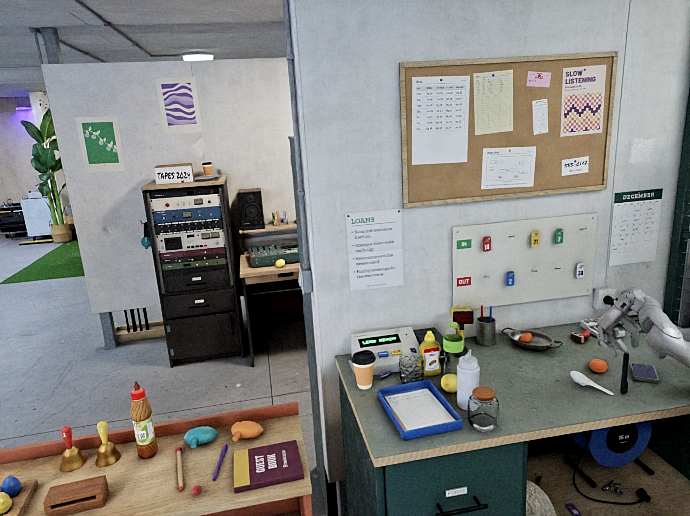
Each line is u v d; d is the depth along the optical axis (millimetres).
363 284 1859
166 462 1416
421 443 1364
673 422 2028
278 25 3992
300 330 4391
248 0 3162
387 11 1648
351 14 1629
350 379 1721
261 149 4098
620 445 1963
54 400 3490
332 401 1954
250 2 3214
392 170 1778
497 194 1864
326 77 1661
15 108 9357
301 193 1775
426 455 1346
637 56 1848
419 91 1718
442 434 1397
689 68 1898
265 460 1370
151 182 3788
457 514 1428
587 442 2082
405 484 1370
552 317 2051
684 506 1860
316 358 2012
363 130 1725
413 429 1377
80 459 1429
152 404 3351
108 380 3719
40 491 1339
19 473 1417
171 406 3311
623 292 1449
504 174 1849
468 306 1952
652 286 2105
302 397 3315
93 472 1397
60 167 8528
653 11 1819
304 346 4070
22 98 9404
